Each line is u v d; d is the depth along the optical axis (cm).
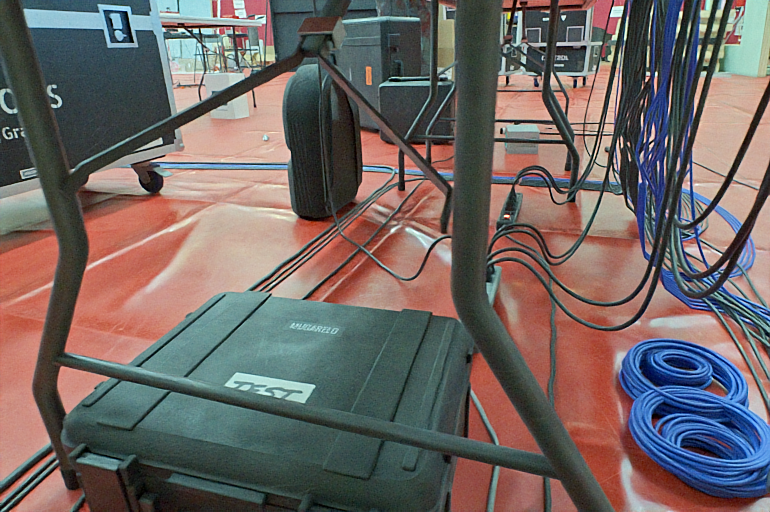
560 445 36.3
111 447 49.0
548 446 36.5
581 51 542.6
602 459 64.8
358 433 43.1
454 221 32.5
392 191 185.8
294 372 56.3
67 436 50.6
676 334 91.7
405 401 51.3
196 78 953.4
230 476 45.7
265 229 150.1
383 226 149.6
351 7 1032.6
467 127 29.4
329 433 47.3
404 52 287.3
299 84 143.4
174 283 116.7
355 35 294.7
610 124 320.5
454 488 61.1
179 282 117.2
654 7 107.7
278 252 133.0
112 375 50.9
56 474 64.6
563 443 36.4
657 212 98.1
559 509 58.0
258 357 59.2
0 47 38.2
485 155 30.0
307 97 141.4
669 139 75.4
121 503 48.4
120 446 48.7
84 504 60.2
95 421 49.9
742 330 92.5
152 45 175.9
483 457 39.5
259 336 63.5
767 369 79.6
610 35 1154.2
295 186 152.6
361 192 185.5
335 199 156.6
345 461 43.7
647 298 66.6
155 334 95.9
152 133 45.0
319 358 58.8
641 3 132.2
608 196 173.5
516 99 472.9
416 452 44.5
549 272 87.7
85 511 59.3
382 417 48.8
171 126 45.5
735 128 295.7
